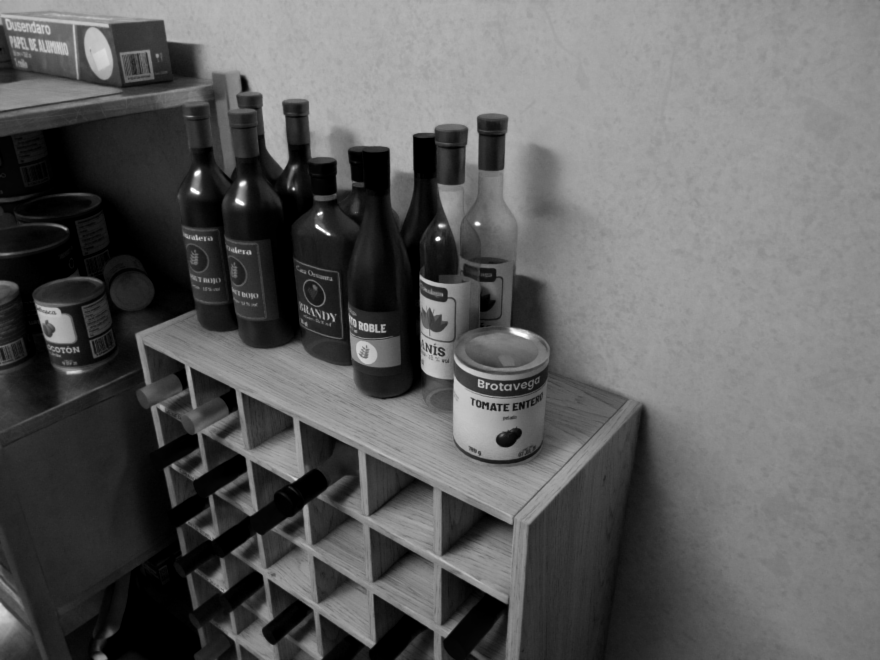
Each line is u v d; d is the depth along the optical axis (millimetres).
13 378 1126
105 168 1475
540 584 775
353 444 829
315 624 1053
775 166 710
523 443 773
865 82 641
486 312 870
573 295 905
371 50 958
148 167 1378
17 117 907
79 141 1498
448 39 881
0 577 1156
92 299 1120
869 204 673
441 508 781
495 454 773
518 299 960
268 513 961
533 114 848
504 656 823
